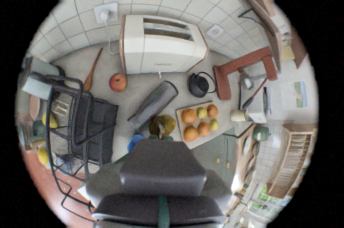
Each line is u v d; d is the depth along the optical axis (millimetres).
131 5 154
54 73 146
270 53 169
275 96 534
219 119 503
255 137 685
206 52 261
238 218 571
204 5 170
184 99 417
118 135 309
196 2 161
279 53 131
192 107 412
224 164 768
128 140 322
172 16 240
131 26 163
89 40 228
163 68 331
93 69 272
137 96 343
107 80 301
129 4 145
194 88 384
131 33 163
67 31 104
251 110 491
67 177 620
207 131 394
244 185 753
